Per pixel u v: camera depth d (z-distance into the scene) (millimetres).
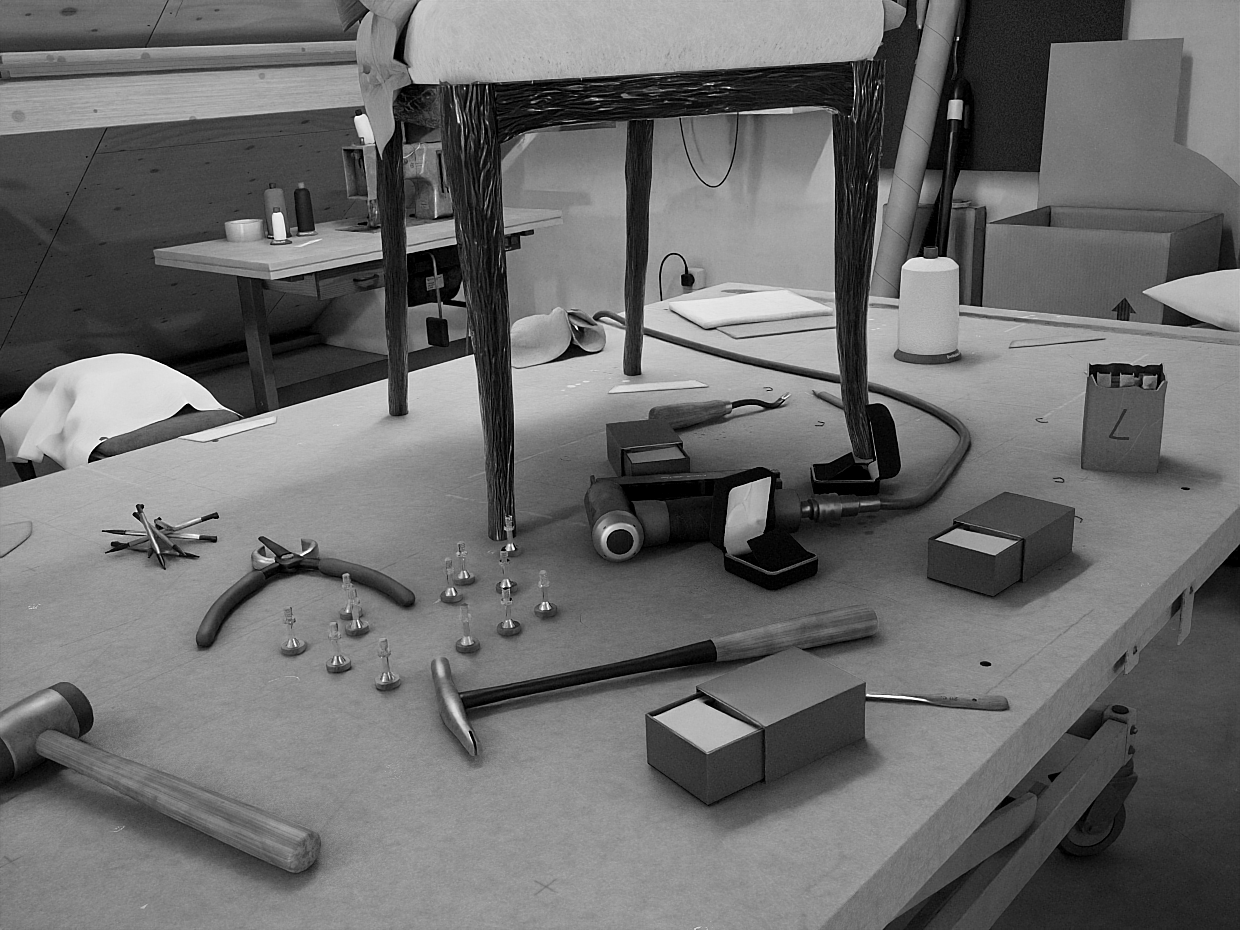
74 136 3475
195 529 1216
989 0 3298
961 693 834
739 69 1130
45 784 789
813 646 912
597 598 1018
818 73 1170
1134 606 956
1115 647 925
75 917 663
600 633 956
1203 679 2452
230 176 4135
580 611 995
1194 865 1913
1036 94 3285
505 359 1116
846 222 1246
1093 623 933
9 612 1047
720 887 661
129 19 3139
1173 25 3069
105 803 765
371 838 718
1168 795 2089
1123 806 1922
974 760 765
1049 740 1030
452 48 1016
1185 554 1045
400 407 1566
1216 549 1104
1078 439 1350
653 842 701
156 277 4533
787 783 751
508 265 4843
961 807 745
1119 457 1243
